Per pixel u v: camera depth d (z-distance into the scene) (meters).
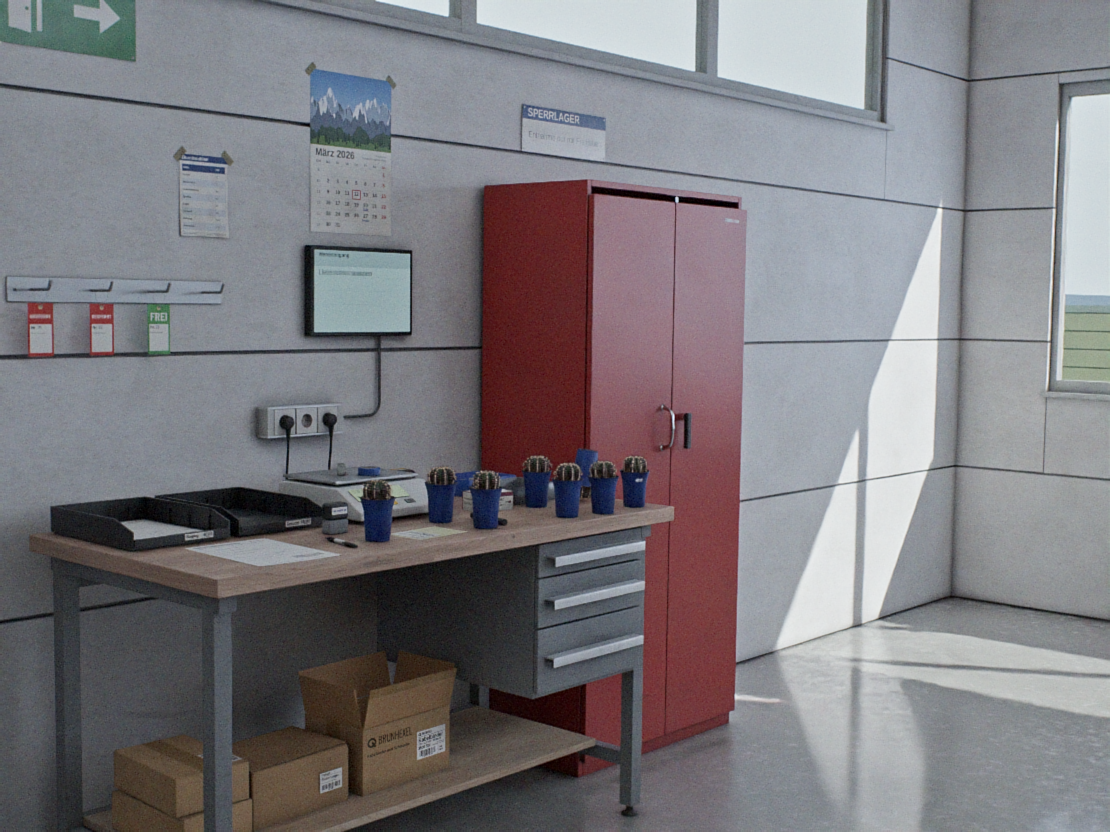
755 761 4.496
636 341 4.354
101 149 3.485
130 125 3.540
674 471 4.542
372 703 3.526
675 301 4.489
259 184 3.843
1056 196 6.697
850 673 5.599
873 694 5.297
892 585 6.665
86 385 3.496
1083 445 6.645
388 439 4.250
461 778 3.696
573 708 4.313
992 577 6.978
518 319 4.384
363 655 4.230
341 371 4.098
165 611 3.706
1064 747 4.676
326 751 3.461
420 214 4.289
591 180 4.188
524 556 3.624
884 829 3.919
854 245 6.209
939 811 4.065
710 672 4.764
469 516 3.692
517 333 4.390
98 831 3.331
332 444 4.090
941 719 4.983
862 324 6.303
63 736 3.325
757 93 5.635
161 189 3.618
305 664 4.067
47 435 3.426
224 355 3.796
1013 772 4.417
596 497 3.756
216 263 3.756
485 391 4.494
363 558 3.096
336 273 4.020
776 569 5.901
